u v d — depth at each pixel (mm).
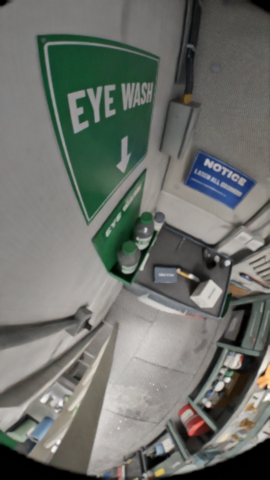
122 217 333
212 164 493
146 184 437
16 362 114
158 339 1306
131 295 1588
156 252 914
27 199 91
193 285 803
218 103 318
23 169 76
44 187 103
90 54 54
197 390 844
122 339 1302
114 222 295
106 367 339
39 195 101
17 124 54
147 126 227
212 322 1381
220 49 142
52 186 111
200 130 442
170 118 292
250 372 651
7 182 68
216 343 1205
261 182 435
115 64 80
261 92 185
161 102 226
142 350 1233
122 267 420
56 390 417
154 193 674
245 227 615
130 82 115
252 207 550
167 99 245
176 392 869
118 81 100
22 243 101
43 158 88
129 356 1188
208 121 395
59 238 153
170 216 1006
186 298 760
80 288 290
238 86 223
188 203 783
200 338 1281
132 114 162
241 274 862
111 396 851
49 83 52
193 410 561
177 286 801
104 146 149
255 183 427
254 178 446
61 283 198
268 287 780
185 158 581
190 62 185
